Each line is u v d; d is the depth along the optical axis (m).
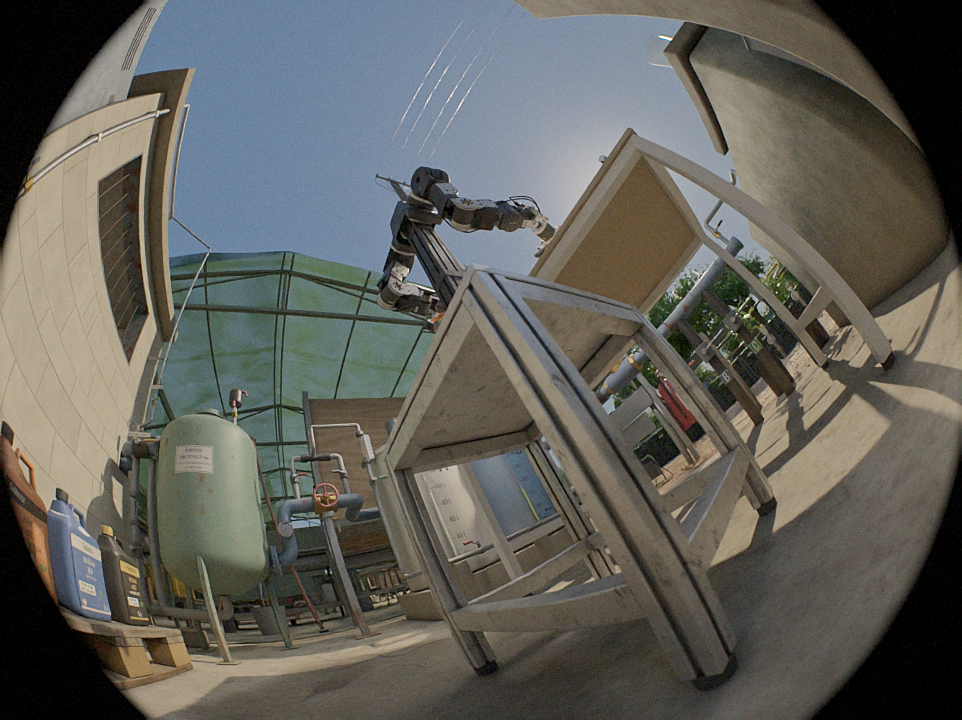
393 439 0.521
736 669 0.076
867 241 0.246
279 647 0.770
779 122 0.285
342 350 4.395
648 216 0.833
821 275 0.278
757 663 0.064
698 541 0.170
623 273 1.020
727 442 0.379
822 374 0.591
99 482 0.497
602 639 0.286
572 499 0.666
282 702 0.202
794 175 0.398
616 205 0.750
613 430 0.219
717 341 9.599
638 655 0.195
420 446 0.496
